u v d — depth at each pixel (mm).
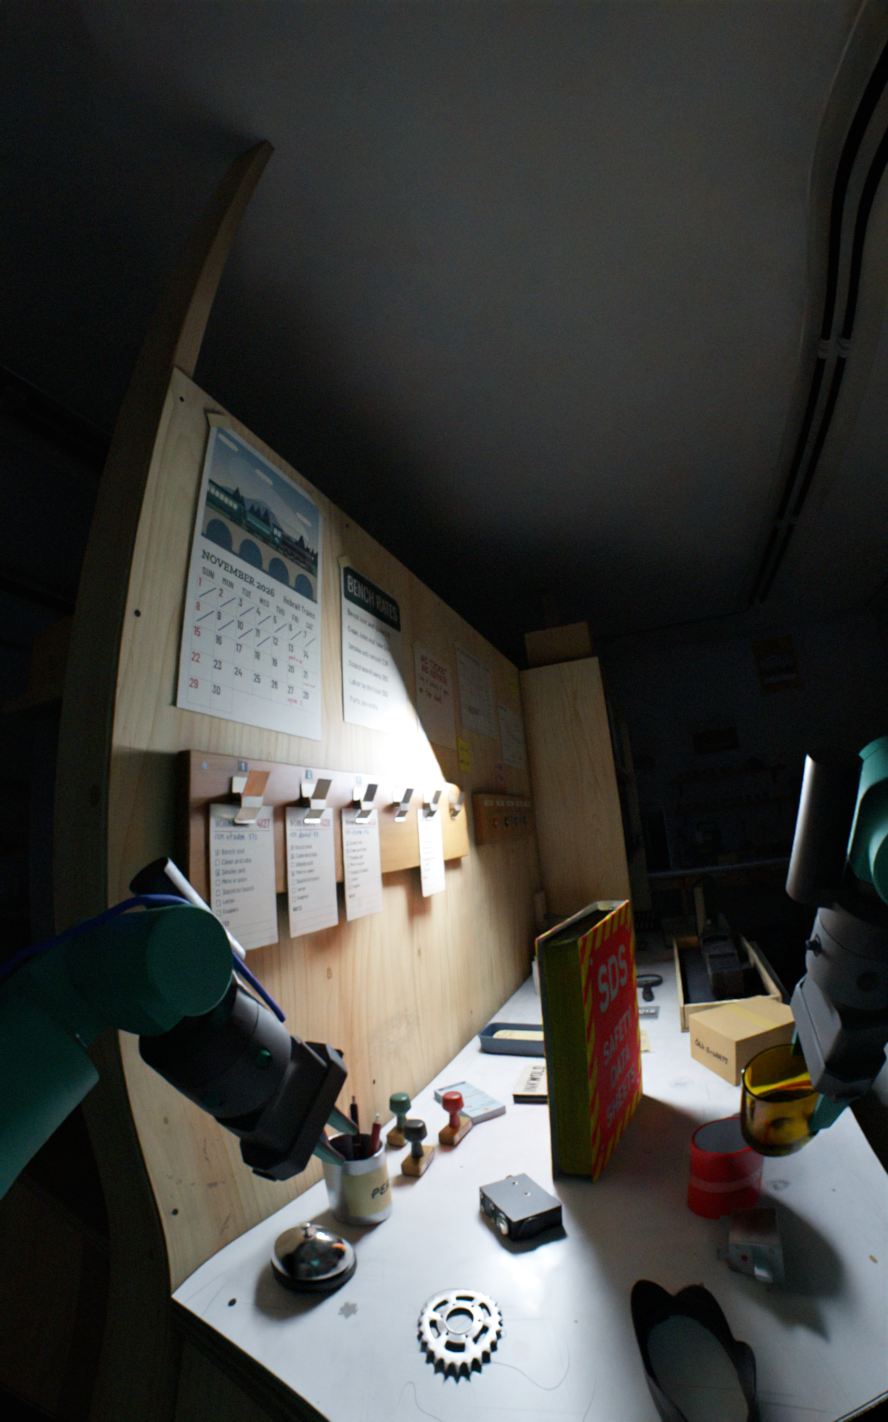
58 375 1337
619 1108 573
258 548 669
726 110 709
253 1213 398
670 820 4337
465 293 1322
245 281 1197
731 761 4252
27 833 3206
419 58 643
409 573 1134
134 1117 338
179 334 575
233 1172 405
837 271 1035
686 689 4534
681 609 3786
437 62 653
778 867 3354
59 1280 363
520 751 1744
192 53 589
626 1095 605
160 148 734
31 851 524
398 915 835
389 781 850
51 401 1379
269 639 663
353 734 814
